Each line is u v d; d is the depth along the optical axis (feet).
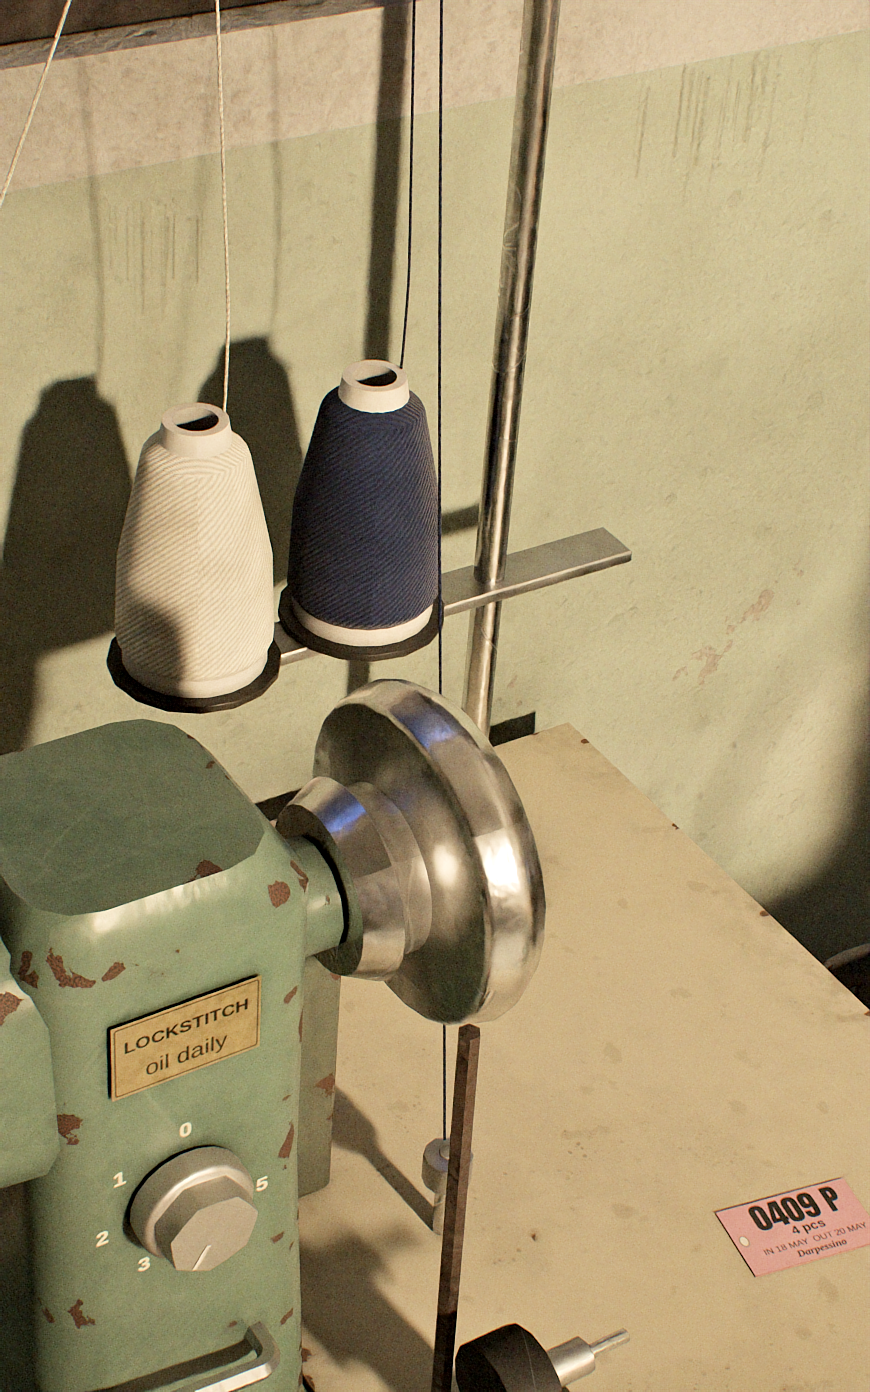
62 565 3.490
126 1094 2.381
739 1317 3.127
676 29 3.546
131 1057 2.354
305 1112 3.139
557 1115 3.393
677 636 4.321
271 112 3.252
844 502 4.362
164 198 3.238
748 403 4.079
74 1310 2.551
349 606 3.264
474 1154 3.325
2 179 3.092
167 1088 2.420
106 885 2.309
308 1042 3.062
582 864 3.832
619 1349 3.075
